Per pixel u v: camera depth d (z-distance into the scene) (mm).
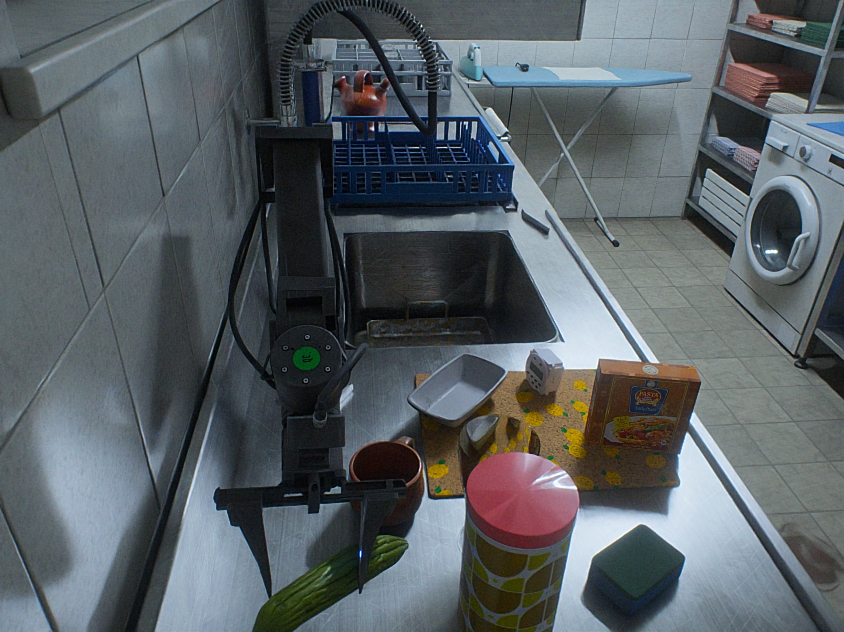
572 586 753
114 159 563
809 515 2011
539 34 1507
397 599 733
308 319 667
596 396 908
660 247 3660
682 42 3520
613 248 3630
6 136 389
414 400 980
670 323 2961
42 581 416
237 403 934
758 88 3283
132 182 607
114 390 547
